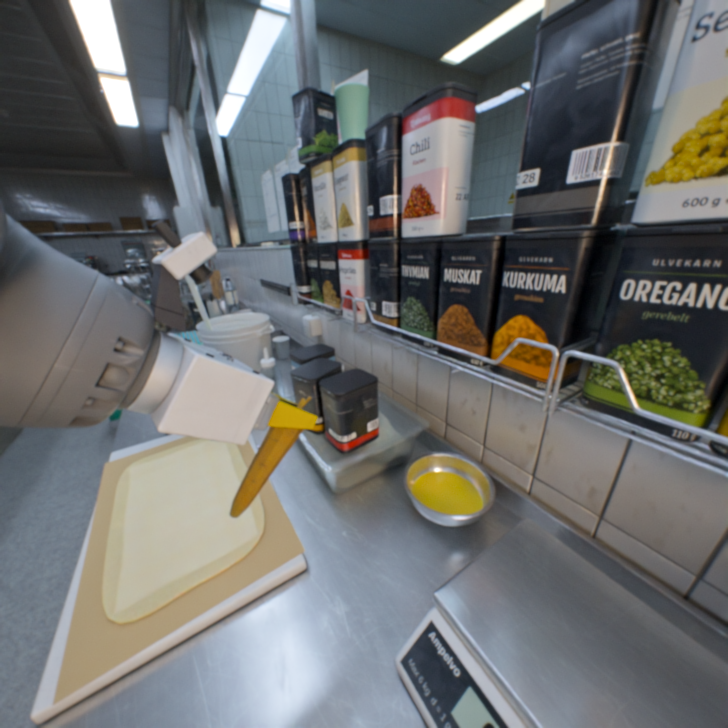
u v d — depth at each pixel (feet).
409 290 1.816
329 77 8.530
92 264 21.569
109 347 0.539
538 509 1.644
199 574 1.474
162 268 0.653
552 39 0.940
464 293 1.452
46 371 0.480
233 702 1.117
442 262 1.519
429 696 1.018
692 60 0.718
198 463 2.240
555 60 0.947
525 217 1.140
